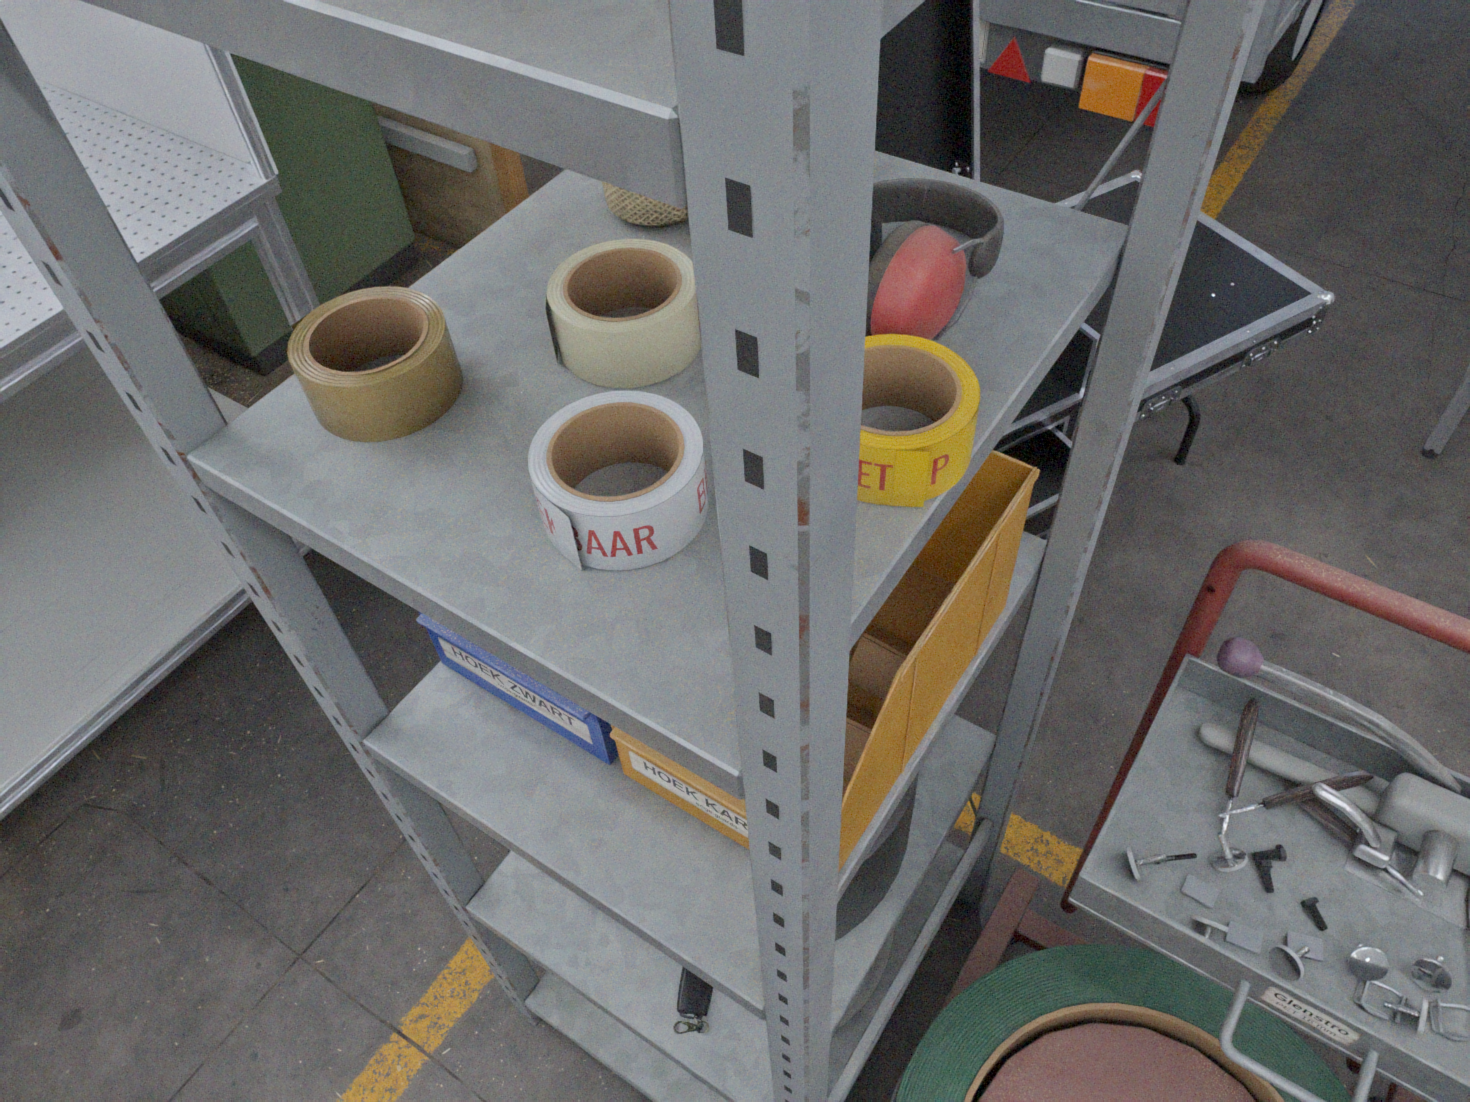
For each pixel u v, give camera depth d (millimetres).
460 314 817
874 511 672
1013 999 1365
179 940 1793
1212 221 2158
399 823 1190
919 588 1102
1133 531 2250
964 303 780
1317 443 2384
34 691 1840
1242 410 2460
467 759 1006
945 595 1095
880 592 645
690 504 641
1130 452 2393
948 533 1055
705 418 732
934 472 657
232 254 2471
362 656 2141
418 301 749
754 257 300
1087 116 3292
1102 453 969
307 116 2490
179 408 717
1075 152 3169
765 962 752
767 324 315
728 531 403
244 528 804
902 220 859
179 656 1923
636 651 613
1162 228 794
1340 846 996
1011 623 2117
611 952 1286
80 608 1951
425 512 689
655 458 700
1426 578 2138
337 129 2571
